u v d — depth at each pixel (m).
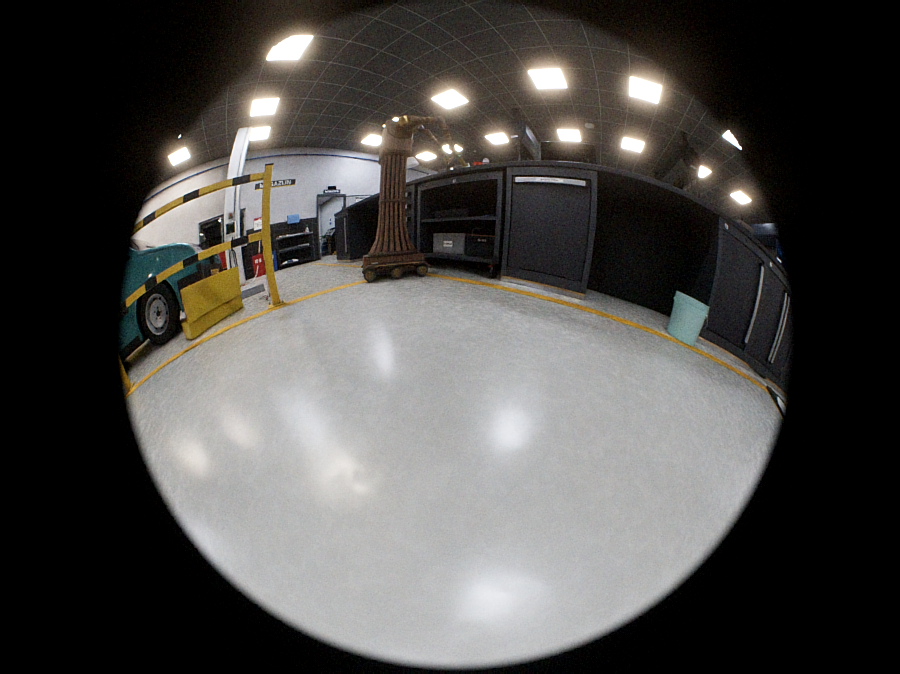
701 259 0.580
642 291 1.278
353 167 4.407
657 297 1.185
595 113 1.503
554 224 1.127
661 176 1.843
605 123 1.667
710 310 0.527
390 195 1.254
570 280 1.203
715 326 0.513
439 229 2.066
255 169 1.942
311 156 3.115
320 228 8.354
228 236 1.688
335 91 1.134
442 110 2.585
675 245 0.886
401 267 1.529
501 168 1.154
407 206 1.769
